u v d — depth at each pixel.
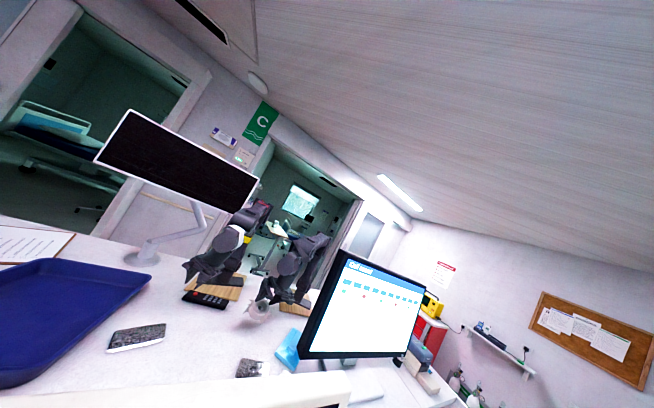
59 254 0.495
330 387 0.329
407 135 1.308
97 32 2.643
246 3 0.952
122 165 0.534
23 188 1.940
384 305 0.632
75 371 0.309
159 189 1.650
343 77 1.098
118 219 1.520
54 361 0.299
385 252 3.431
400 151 1.556
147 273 0.586
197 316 0.529
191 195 0.630
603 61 0.536
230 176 0.679
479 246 2.433
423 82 0.875
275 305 0.769
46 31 1.175
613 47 0.504
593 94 0.614
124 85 3.645
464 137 1.064
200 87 1.597
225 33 1.245
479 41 0.633
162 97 3.949
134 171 0.549
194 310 0.543
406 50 0.778
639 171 0.766
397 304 0.676
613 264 1.541
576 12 0.481
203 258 0.437
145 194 1.557
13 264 0.415
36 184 2.112
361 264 0.555
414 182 2.009
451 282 2.507
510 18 0.548
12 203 1.678
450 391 0.822
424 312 2.285
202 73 1.553
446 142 1.177
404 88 0.958
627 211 0.980
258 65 1.416
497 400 1.705
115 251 0.605
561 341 1.565
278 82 1.501
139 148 0.546
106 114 3.594
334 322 0.511
